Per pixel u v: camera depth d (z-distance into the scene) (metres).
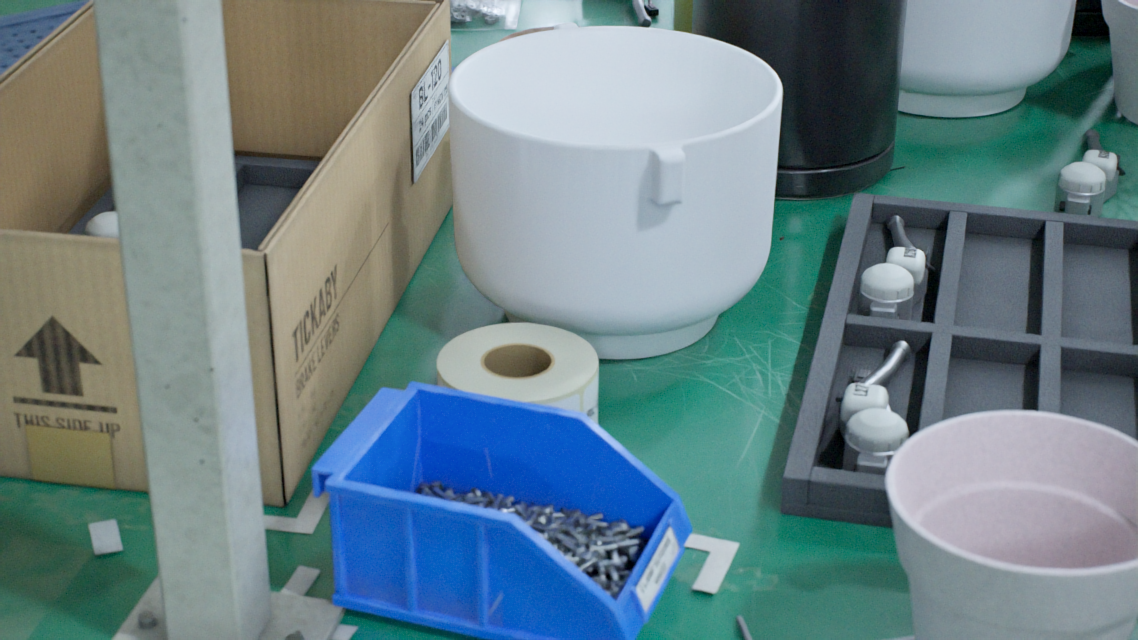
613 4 1.756
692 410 1.127
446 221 1.352
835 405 1.117
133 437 1.030
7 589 0.970
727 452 1.087
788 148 1.360
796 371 1.168
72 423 1.034
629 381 1.157
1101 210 1.362
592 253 1.111
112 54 0.773
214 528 0.875
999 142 1.479
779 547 1.006
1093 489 0.890
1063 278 1.260
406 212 1.239
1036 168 1.436
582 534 0.974
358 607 0.947
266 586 0.928
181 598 0.899
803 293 1.257
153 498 0.875
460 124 1.134
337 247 1.089
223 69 0.804
